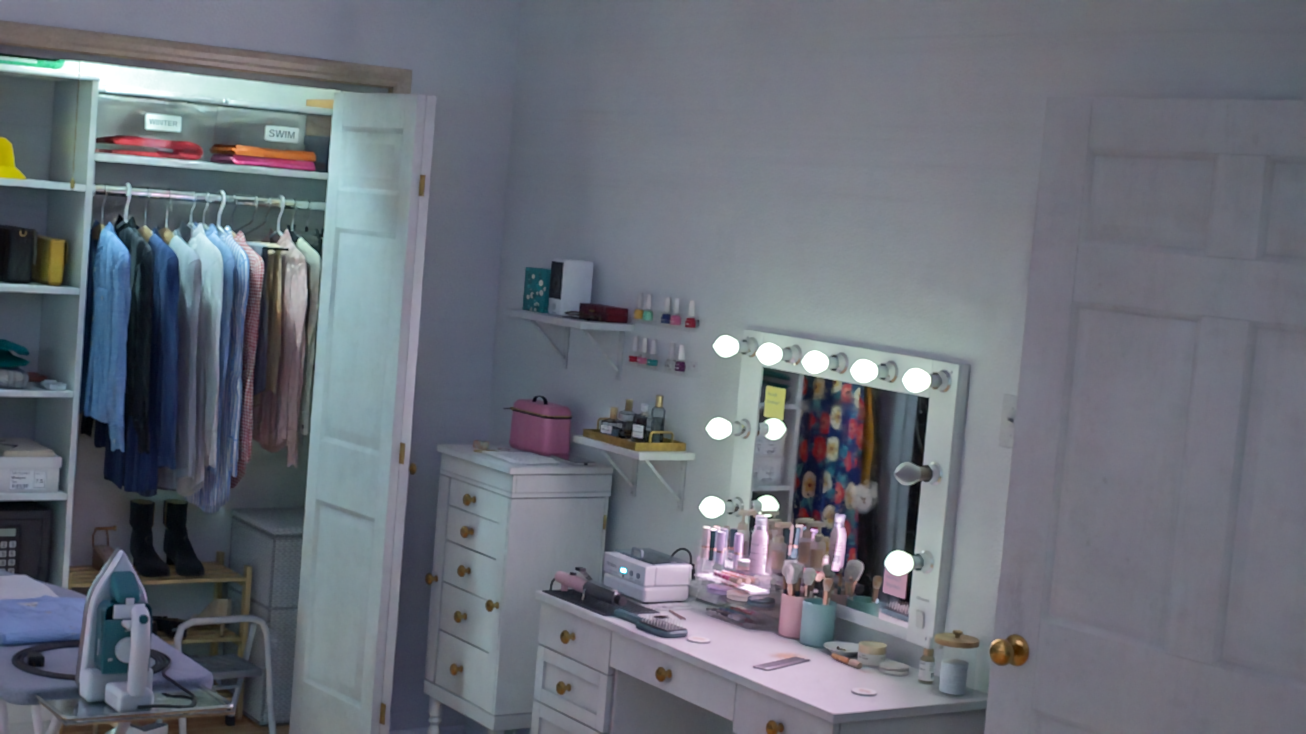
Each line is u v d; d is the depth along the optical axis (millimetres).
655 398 5361
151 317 5716
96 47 5327
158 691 3305
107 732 5802
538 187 5918
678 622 4711
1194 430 3648
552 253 5839
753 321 4998
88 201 5773
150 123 5906
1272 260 3533
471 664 5462
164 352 5740
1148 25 3925
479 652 5426
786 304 4886
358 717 5622
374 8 5771
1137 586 3740
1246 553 3567
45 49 5278
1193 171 3661
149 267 5703
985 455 4281
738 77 5080
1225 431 3599
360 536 5632
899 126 4548
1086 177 3837
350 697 5674
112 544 6323
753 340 4927
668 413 5307
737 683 4231
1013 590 3956
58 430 5927
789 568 4614
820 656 4470
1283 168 3526
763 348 4728
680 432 5257
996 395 4258
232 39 5544
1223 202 3607
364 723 5595
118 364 5666
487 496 5412
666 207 5341
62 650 3478
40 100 6034
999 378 4251
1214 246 3620
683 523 5234
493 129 6033
